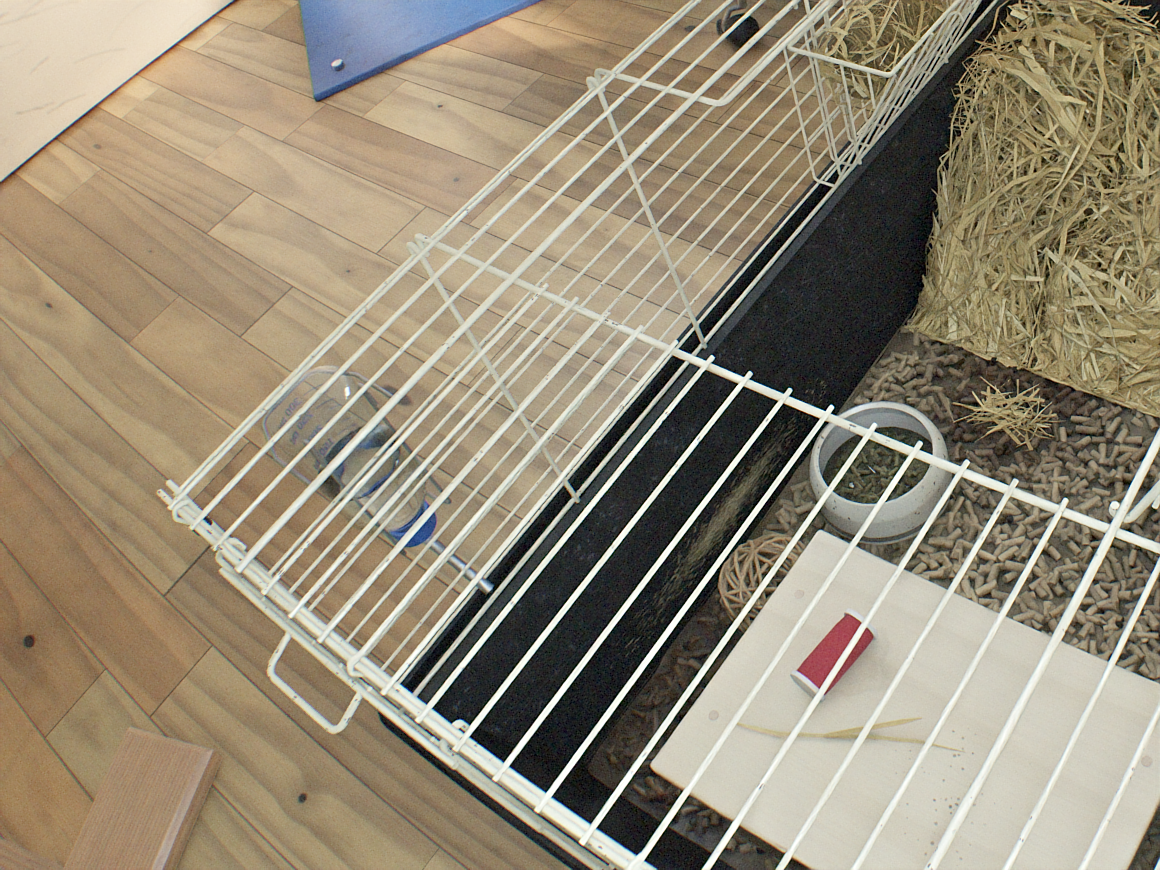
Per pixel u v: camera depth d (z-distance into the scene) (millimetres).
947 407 1038
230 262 1331
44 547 1020
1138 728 644
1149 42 1136
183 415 1145
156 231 1400
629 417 854
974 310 1086
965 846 603
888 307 1098
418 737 443
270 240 1354
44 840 781
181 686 895
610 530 826
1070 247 1067
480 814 803
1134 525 925
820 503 460
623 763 812
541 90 1518
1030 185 1084
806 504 975
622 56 1554
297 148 1497
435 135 1474
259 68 1679
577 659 806
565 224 604
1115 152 1110
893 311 1105
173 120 1605
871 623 715
